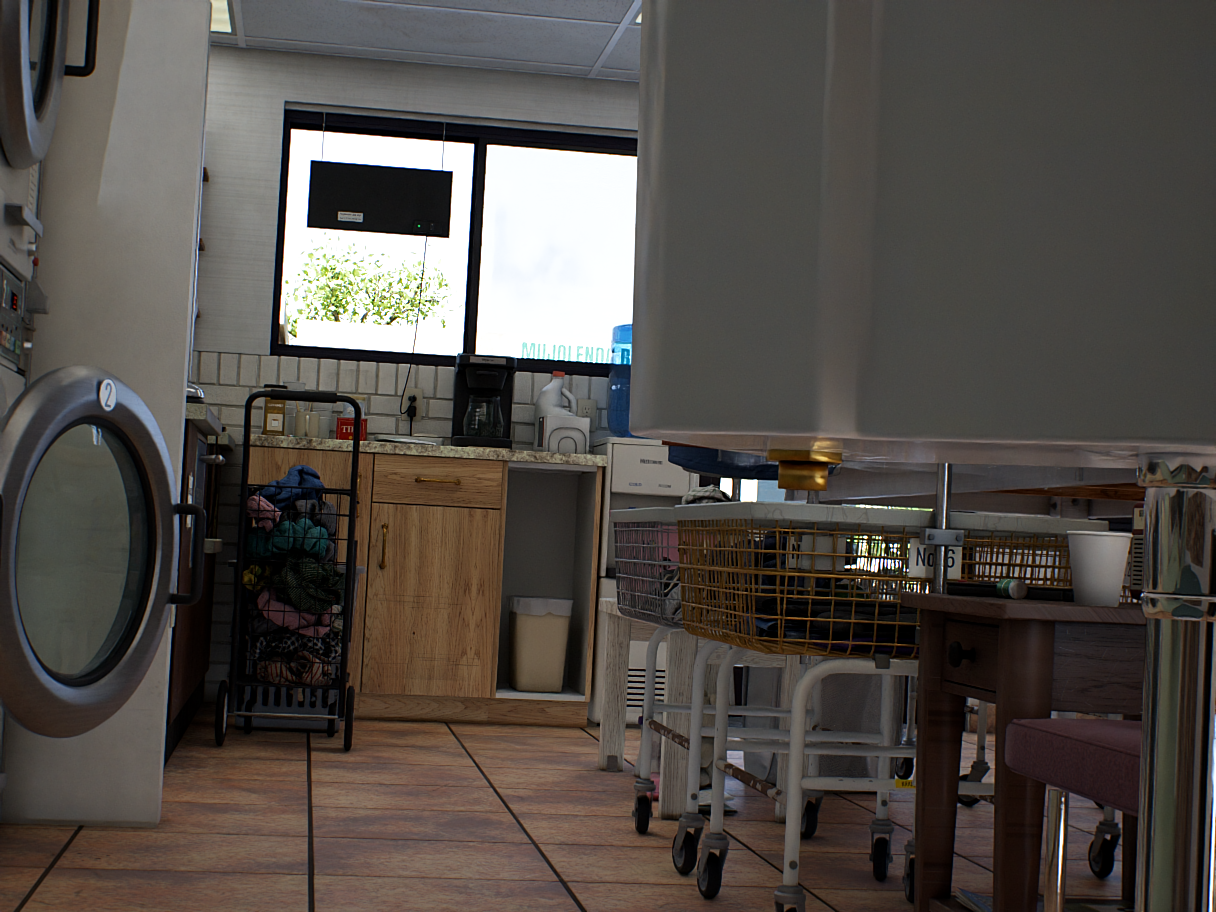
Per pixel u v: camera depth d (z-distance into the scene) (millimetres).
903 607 3373
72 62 4032
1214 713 720
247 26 6740
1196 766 718
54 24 3827
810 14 737
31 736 3974
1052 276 704
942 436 721
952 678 2694
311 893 3379
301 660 5649
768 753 5529
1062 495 5178
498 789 4912
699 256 754
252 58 7022
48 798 3975
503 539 6623
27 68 3399
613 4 6224
